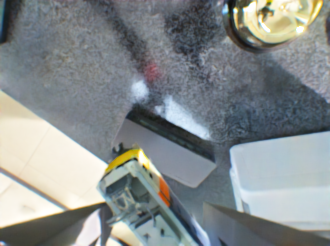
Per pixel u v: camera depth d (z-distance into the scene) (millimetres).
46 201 1923
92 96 267
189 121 263
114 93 260
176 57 225
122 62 238
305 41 198
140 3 204
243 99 237
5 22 230
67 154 1683
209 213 83
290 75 216
